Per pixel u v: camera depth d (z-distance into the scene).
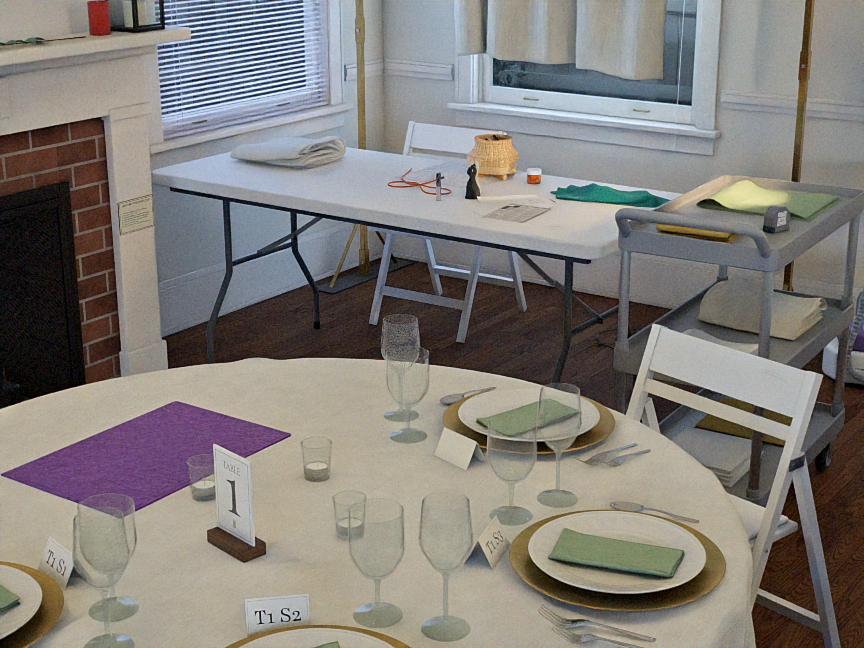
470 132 5.622
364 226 6.357
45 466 2.570
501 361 5.357
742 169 5.641
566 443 2.648
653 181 5.882
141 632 2.027
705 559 2.165
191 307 5.749
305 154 5.147
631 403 3.273
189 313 5.746
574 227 4.304
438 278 6.120
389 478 2.524
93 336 4.737
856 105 5.300
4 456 2.623
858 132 5.336
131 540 2.299
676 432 4.252
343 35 6.257
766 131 5.543
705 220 3.538
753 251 3.565
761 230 3.496
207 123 5.667
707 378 3.142
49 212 4.564
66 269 4.555
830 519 4.078
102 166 4.638
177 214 5.609
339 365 3.063
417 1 6.330
